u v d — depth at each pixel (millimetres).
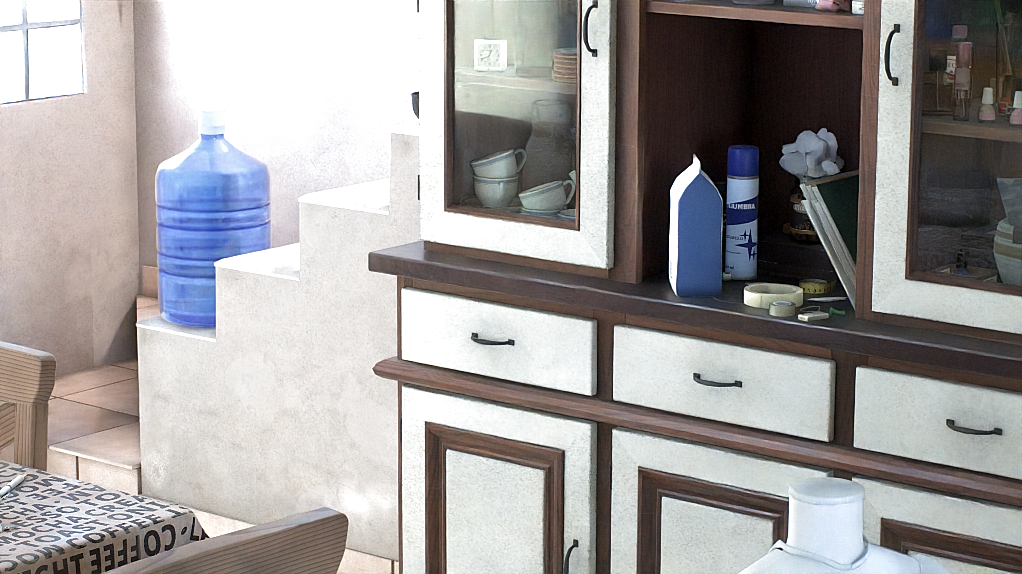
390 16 6424
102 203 7000
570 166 4987
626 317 4573
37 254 6839
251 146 6797
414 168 5429
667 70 4617
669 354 4501
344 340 5634
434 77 4777
